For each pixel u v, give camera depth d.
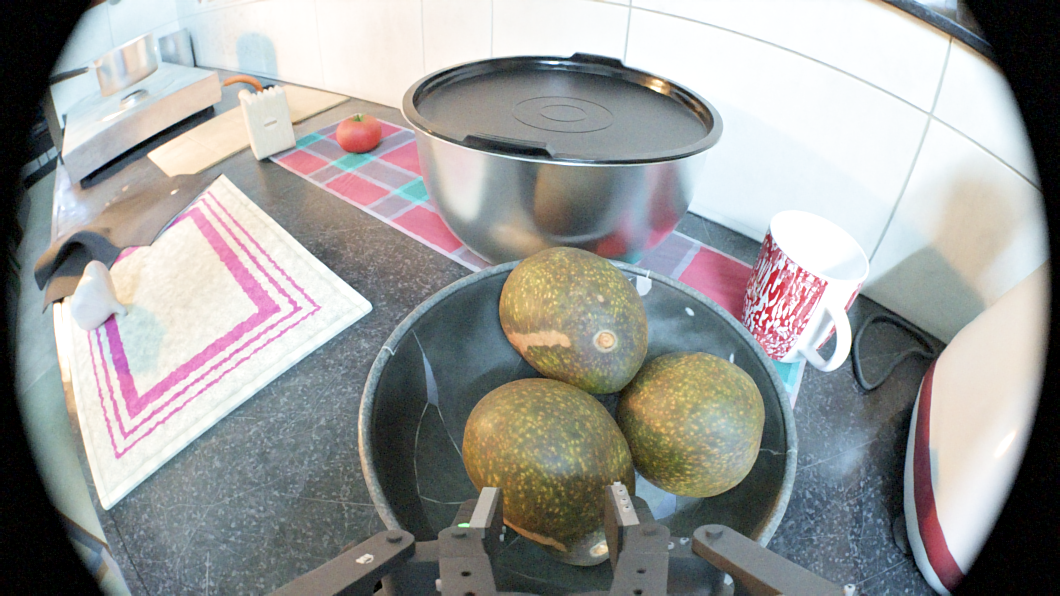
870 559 0.196
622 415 0.218
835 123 0.323
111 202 0.485
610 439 0.187
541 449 0.174
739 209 0.435
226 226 0.430
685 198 0.312
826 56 0.295
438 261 0.398
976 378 0.181
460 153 0.274
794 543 0.215
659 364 0.217
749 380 0.195
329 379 0.300
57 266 0.370
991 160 0.227
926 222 0.302
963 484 0.153
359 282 0.375
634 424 0.204
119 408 0.250
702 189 0.451
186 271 0.373
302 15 0.692
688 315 0.278
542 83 0.407
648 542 0.111
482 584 0.087
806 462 0.257
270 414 0.274
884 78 0.269
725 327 0.260
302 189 0.490
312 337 0.323
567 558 0.184
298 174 0.517
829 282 0.254
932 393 0.232
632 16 0.388
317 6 0.653
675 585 0.108
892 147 0.296
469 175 0.282
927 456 0.199
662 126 0.341
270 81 0.870
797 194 0.384
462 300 0.275
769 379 0.228
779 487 0.180
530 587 0.174
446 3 0.505
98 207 0.485
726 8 0.328
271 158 0.555
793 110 0.344
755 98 0.362
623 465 0.186
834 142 0.333
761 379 0.233
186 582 0.174
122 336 0.304
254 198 0.478
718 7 0.332
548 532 0.176
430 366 0.260
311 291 0.359
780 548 0.214
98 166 0.556
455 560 0.097
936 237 0.300
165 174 0.545
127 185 0.530
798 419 0.283
